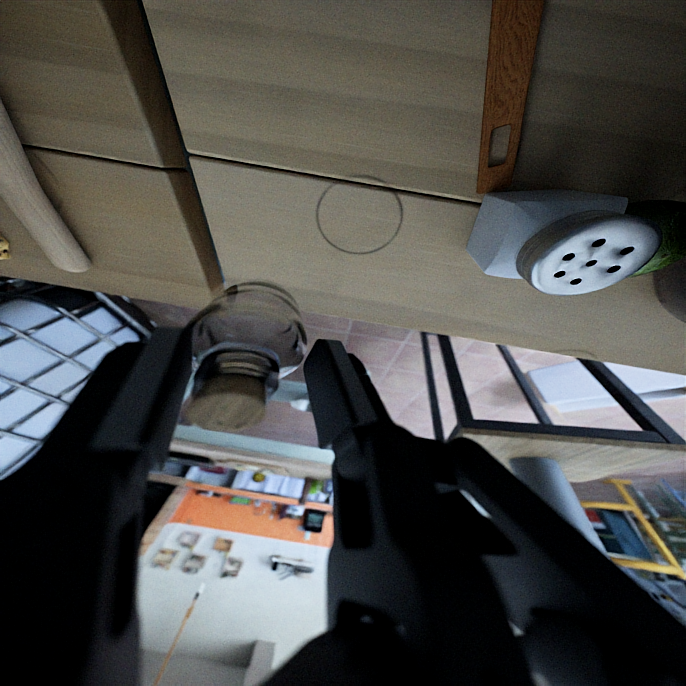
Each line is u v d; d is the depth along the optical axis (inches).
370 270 8.03
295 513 159.65
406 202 6.23
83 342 50.45
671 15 3.67
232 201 6.81
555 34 3.94
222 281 10.57
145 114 5.57
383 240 7.13
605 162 5.10
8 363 40.69
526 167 5.35
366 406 2.20
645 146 4.83
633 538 170.95
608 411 70.29
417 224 6.64
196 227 8.14
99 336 52.21
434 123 4.98
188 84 5.00
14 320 41.65
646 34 3.83
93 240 8.57
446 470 2.03
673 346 8.91
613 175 5.26
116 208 7.46
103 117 5.65
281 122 5.29
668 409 65.27
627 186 5.37
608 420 74.60
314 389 2.89
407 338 56.16
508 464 22.56
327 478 52.27
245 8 4.14
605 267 3.66
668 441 15.87
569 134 4.84
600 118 4.61
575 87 4.35
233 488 155.71
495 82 4.34
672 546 108.05
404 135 5.19
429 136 5.15
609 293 7.53
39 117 5.82
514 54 4.07
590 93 4.38
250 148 5.75
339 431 2.18
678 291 6.14
